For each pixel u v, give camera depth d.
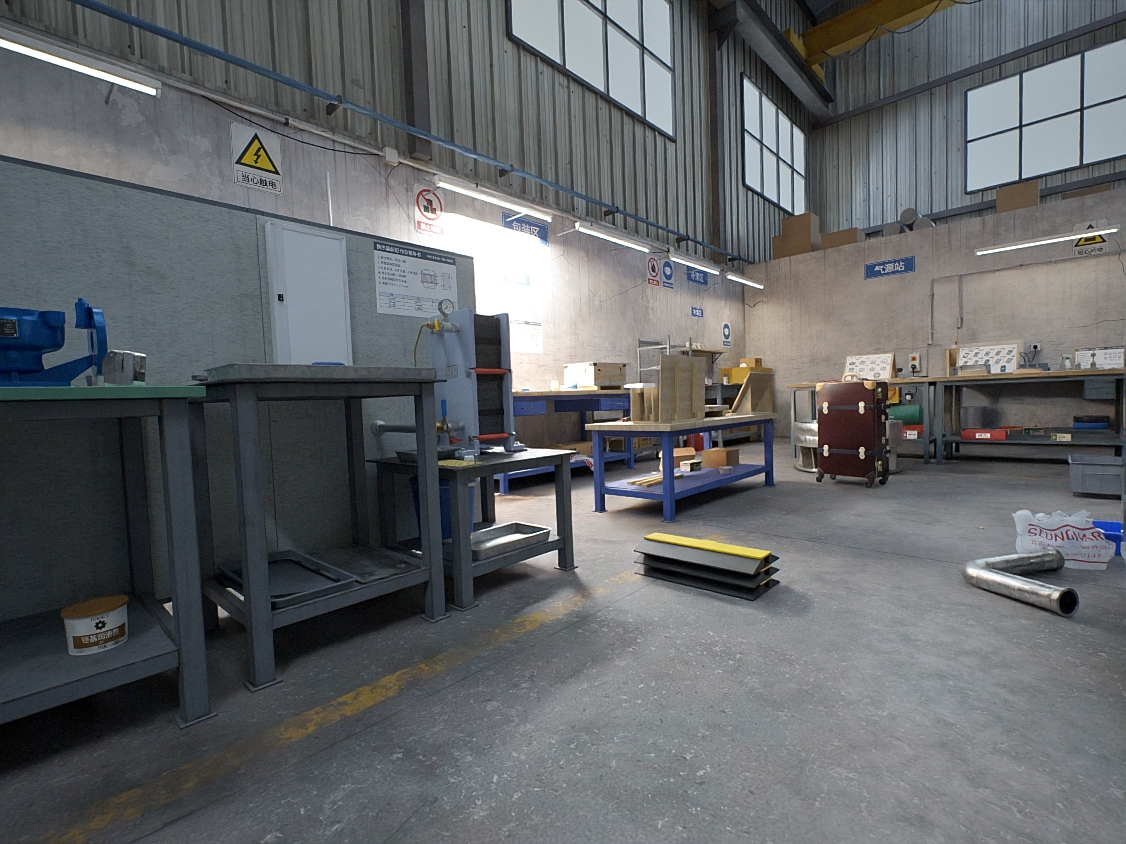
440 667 1.452
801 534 2.668
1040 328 6.420
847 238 8.022
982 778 0.968
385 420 2.301
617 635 1.608
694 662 1.428
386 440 2.305
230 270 1.865
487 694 1.309
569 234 5.682
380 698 1.309
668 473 3.010
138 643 1.256
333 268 2.084
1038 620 1.603
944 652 1.431
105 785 1.036
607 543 2.635
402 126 4.051
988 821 0.872
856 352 7.790
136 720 1.253
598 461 3.353
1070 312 6.234
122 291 1.650
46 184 1.524
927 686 1.272
